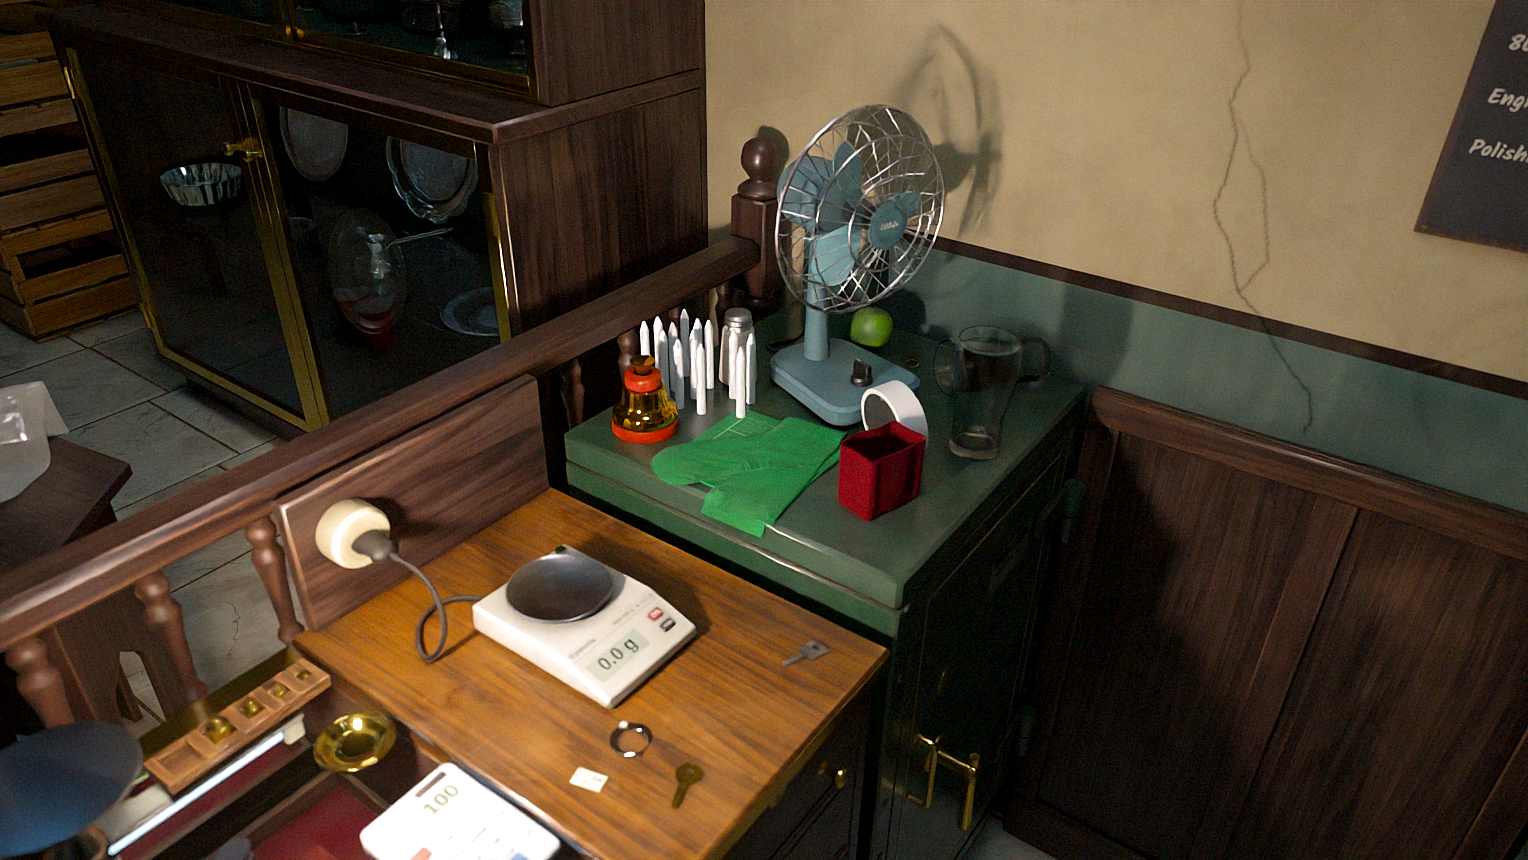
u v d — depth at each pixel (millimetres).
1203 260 1358
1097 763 1818
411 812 910
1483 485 1274
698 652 1113
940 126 1498
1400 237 1214
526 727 1019
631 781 966
